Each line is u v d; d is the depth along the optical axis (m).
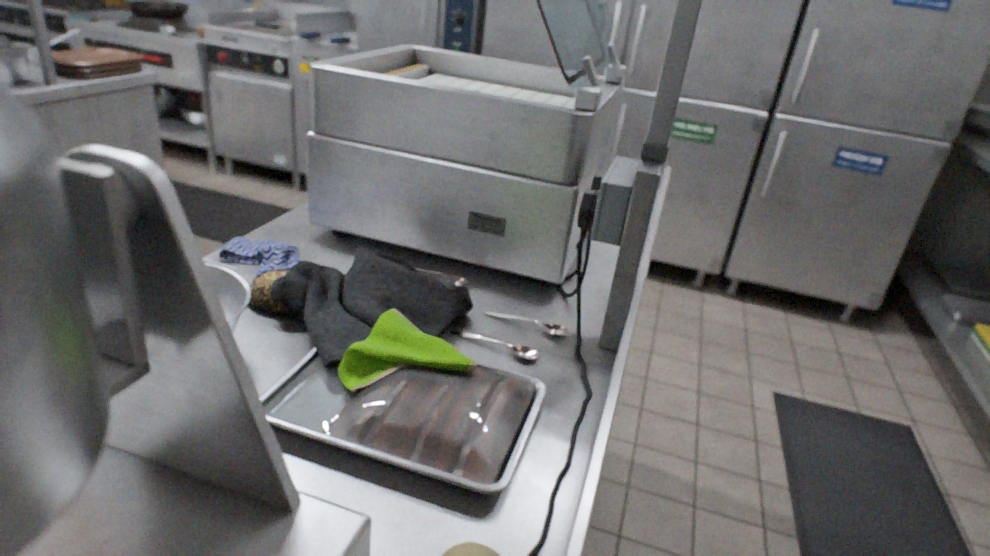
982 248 3.362
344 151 1.049
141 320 0.433
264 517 0.495
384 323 0.812
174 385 0.481
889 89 2.501
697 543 1.730
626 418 2.181
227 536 0.476
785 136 2.633
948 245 3.406
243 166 4.014
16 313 0.248
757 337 2.795
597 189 0.926
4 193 0.236
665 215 2.985
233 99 3.530
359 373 0.754
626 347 0.810
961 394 2.566
